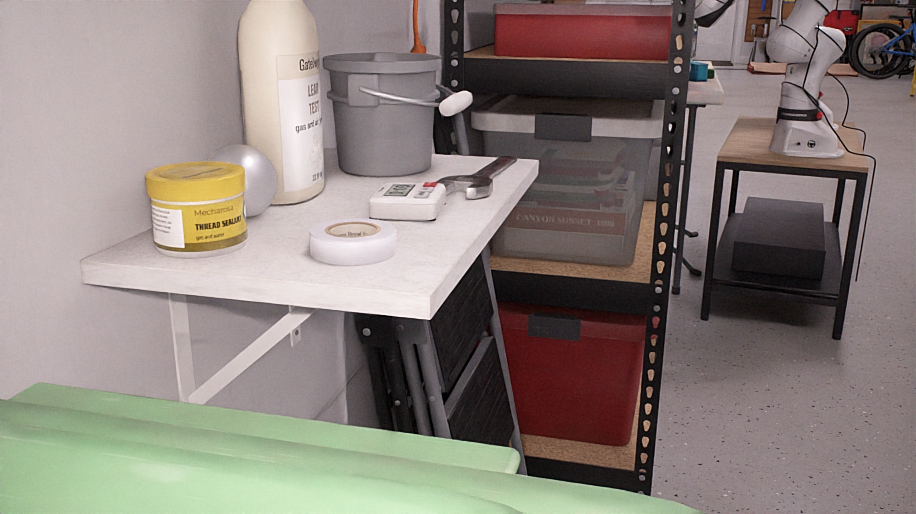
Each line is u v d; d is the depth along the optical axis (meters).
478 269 1.508
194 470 0.236
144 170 0.706
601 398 1.791
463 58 1.561
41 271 0.597
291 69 0.756
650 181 2.206
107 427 0.351
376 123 0.891
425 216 0.739
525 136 2.253
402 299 0.576
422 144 0.922
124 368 0.701
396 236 0.701
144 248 0.665
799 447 2.010
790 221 3.015
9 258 0.566
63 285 0.620
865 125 6.693
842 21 10.946
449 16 1.544
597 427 1.820
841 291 2.573
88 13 0.623
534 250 1.779
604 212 1.687
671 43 1.462
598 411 1.804
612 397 1.783
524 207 1.755
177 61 0.740
